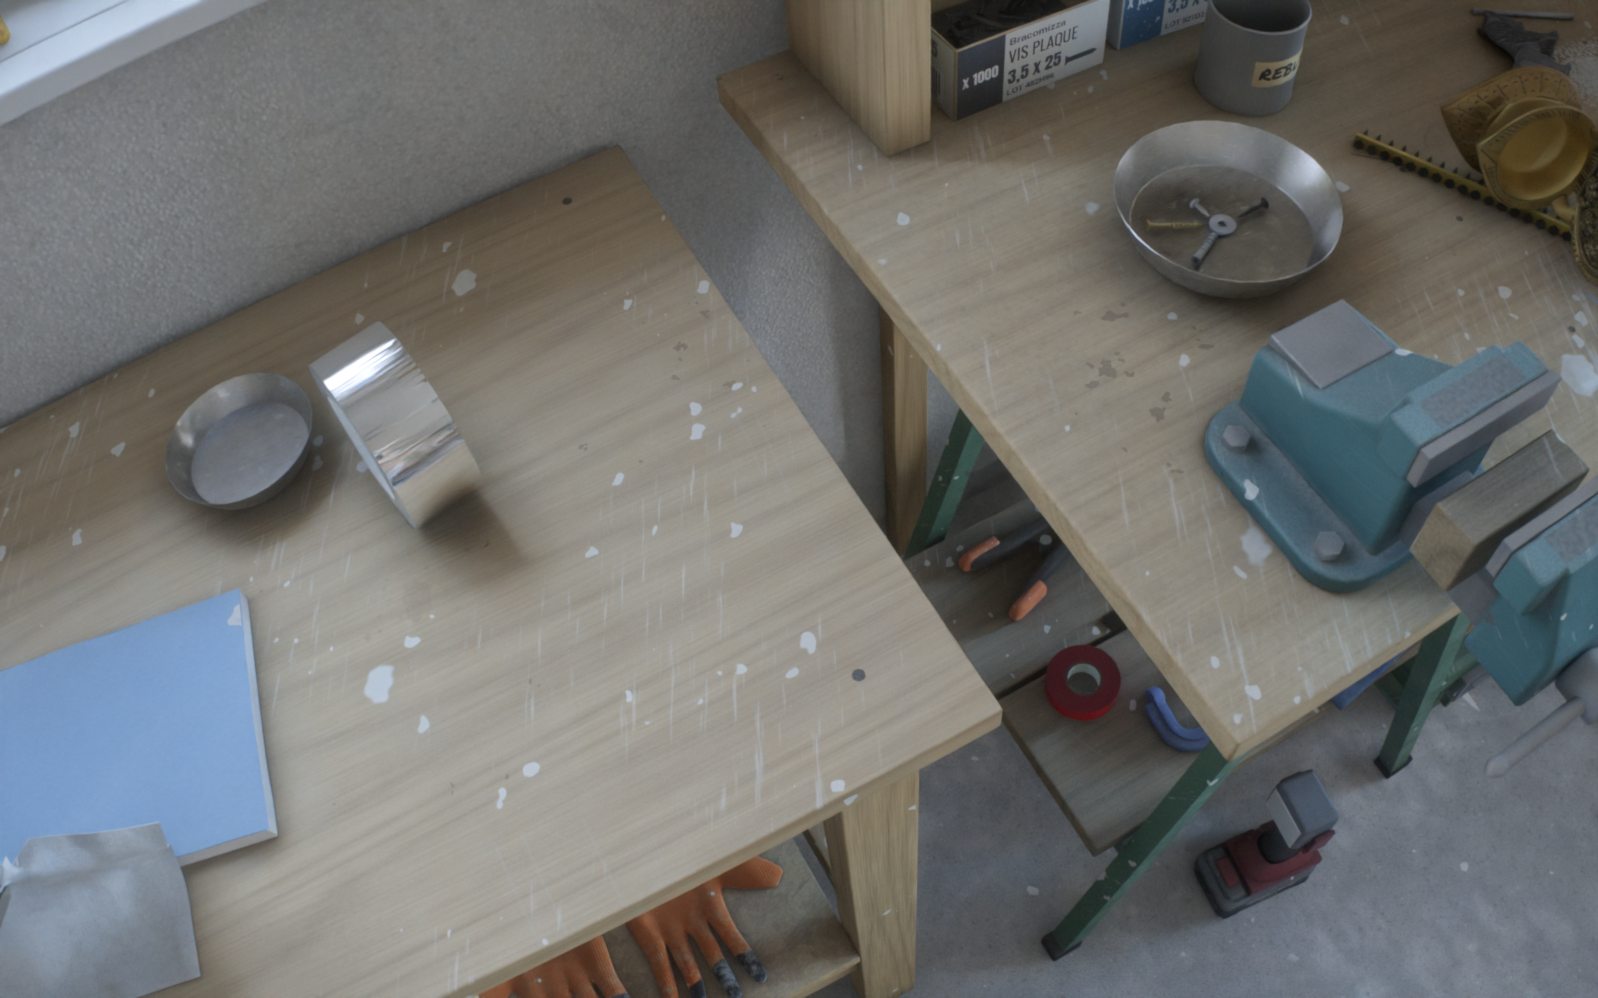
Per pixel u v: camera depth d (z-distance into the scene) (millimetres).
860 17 823
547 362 887
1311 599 681
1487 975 1344
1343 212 842
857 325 1358
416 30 858
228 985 653
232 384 856
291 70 830
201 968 658
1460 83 916
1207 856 1406
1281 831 1284
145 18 711
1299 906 1415
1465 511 585
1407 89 913
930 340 798
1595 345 766
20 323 853
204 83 801
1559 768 1476
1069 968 1399
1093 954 1405
